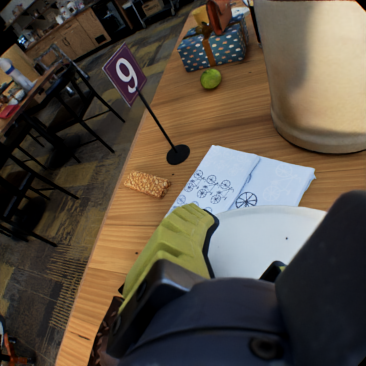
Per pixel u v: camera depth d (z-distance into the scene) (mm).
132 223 447
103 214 1612
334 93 257
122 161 1884
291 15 215
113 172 1851
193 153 485
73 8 4250
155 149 551
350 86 241
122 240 433
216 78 558
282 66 281
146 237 413
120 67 337
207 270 61
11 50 3477
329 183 321
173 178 468
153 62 2869
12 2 4264
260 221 229
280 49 263
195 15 774
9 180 1601
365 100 250
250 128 454
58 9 4451
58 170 2310
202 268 59
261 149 412
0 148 1334
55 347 1157
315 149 348
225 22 573
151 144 571
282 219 220
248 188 371
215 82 562
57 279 1449
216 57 632
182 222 81
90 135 2434
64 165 2311
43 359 1139
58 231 1732
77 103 1850
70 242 1598
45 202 2068
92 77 3717
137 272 62
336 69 231
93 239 1513
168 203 436
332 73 238
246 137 445
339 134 305
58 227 1761
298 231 207
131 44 3880
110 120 2425
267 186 353
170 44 3008
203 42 604
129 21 4131
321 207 308
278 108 361
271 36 262
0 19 4668
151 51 3168
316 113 297
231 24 591
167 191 455
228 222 243
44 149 2830
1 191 1561
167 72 775
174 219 79
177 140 534
